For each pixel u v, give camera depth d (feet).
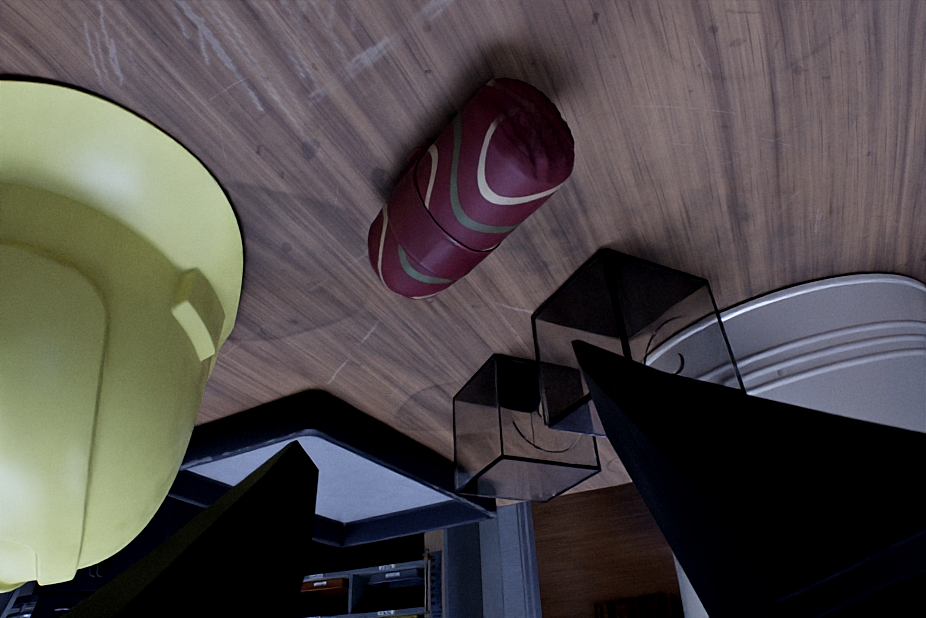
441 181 0.724
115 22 0.665
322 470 1.876
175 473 0.989
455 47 0.735
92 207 0.819
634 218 1.009
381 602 7.980
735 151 0.896
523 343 1.337
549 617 28.494
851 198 0.989
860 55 0.748
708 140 0.876
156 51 0.710
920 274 1.187
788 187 0.964
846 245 1.096
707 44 0.745
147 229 0.876
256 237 1.003
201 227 0.917
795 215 1.021
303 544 0.386
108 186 0.816
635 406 0.260
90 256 0.788
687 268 1.133
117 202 0.834
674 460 0.206
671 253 1.092
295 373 1.400
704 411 0.232
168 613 0.266
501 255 1.073
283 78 0.759
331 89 0.776
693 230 1.042
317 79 0.762
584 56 0.753
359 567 8.670
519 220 0.738
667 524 0.284
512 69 0.764
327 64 0.746
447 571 7.084
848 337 1.099
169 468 0.937
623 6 0.700
